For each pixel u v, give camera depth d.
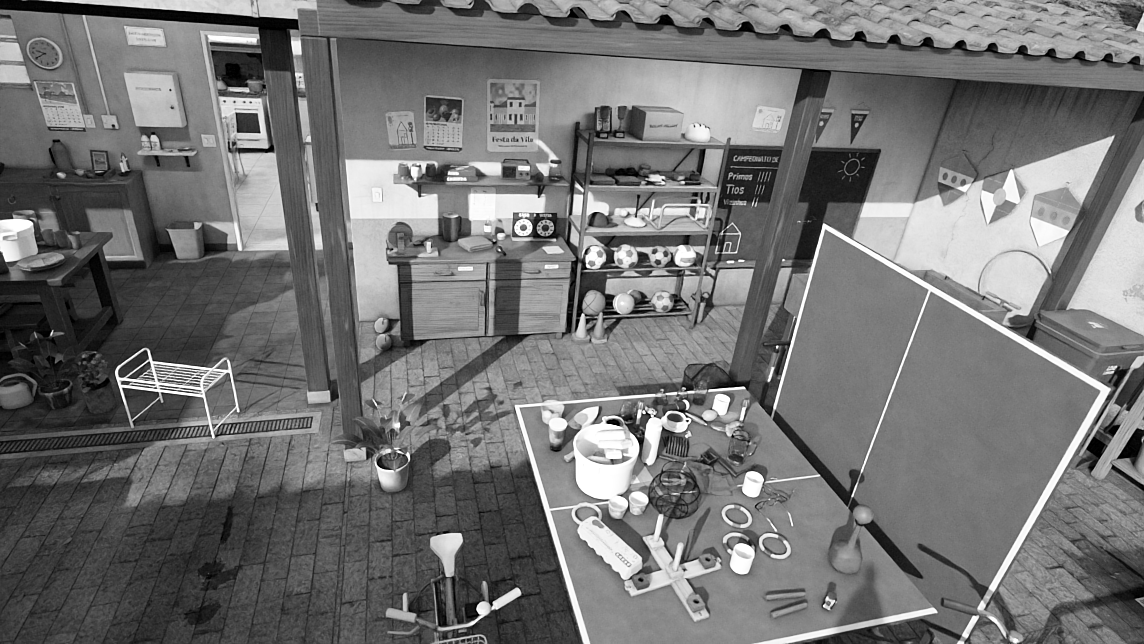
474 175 4.914
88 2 2.691
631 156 5.386
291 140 3.561
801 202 6.029
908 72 3.303
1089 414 2.020
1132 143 4.330
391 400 4.515
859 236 6.414
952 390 2.529
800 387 3.524
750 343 4.275
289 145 3.570
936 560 2.661
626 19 4.842
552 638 2.967
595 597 2.299
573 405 3.350
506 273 5.025
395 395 4.567
